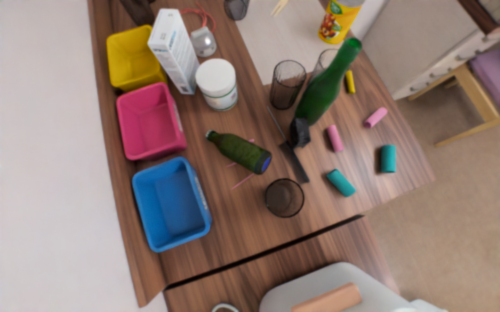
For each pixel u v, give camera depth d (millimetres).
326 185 377
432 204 1208
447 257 1133
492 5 593
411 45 918
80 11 367
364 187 377
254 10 477
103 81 354
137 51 432
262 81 427
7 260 143
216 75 334
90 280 211
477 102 977
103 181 293
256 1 484
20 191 171
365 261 348
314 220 362
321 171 384
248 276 341
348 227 362
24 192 174
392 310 187
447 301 1076
